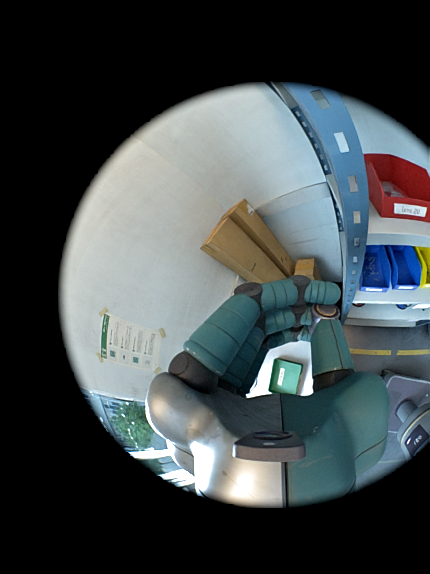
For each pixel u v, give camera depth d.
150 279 0.291
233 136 0.143
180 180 0.276
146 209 0.202
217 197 0.475
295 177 0.333
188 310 0.446
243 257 0.492
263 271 0.614
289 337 0.146
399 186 0.080
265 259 0.611
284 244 0.821
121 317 0.176
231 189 0.427
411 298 0.235
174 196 0.291
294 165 0.276
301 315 0.129
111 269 0.133
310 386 0.398
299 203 0.450
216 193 0.447
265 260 0.613
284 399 0.054
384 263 0.308
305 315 0.128
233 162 0.274
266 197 0.469
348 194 0.081
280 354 0.542
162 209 0.267
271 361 0.550
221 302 0.609
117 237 0.128
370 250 0.380
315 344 0.092
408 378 0.317
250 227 0.489
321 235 0.642
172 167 0.197
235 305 0.079
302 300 0.117
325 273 1.058
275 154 0.236
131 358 0.179
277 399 0.054
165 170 0.177
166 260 0.344
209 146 0.167
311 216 0.529
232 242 0.430
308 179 0.328
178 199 0.314
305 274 0.785
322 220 0.531
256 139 0.168
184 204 0.351
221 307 0.079
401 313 0.441
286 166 0.287
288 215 0.562
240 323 0.072
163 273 0.339
